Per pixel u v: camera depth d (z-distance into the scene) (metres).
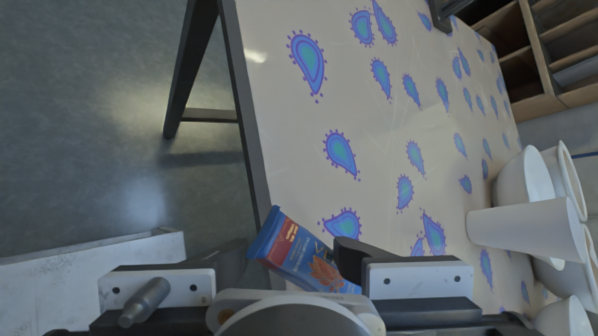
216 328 0.070
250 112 0.181
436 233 0.297
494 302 0.361
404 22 0.355
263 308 0.060
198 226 0.837
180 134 0.858
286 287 0.165
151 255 0.362
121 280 0.085
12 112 0.624
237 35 0.186
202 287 0.087
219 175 0.914
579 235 0.296
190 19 0.339
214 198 0.887
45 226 0.621
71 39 0.724
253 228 0.956
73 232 0.650
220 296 0.070
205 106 0.931
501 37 1.245
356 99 0.250
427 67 0.375
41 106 0.658
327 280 0.157
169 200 0.799
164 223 0.779
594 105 1.206
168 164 0.818
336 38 0.249
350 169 0.224
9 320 0.273
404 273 0.090
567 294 0.451
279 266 0.140
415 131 0.313
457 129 0.401
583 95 1.028
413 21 0.376
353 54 0.262
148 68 0.836
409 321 0.083
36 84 0.661
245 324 0.057
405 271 0.090
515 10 1.046
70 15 0.734
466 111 0.444
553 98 0.998
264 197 0.177
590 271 0.414
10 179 0.601
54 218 0.634
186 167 0.850
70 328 0.300
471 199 0.382
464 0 0.399
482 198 0.411
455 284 0.091
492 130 0.521
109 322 0.079
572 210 0.299
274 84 0.189
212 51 0.992
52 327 0.291
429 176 0.313
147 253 0.360
